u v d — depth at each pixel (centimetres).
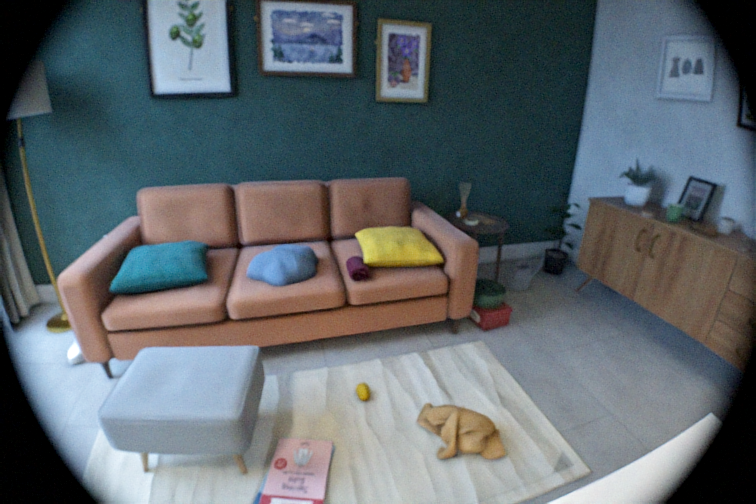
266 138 214.0
